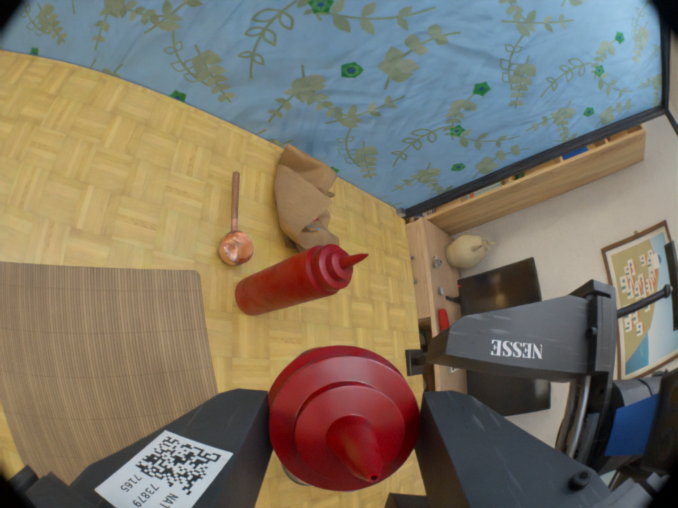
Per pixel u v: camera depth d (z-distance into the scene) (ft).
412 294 2.485
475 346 0.329
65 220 0.856
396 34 1.139
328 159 2.020
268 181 1.723
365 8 1.009
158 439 0.194
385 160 2.051
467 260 5.080
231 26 1.034
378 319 2.074
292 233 1.536
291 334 1.536
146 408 0.902
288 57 1.249
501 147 1.882
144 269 1.082
